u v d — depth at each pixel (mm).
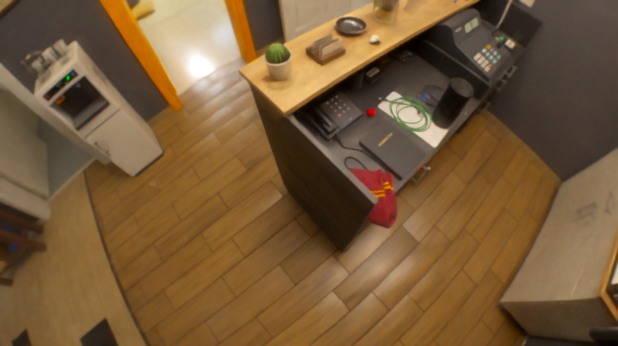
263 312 1344
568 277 774
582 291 632
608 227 697
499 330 1161
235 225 1590
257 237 1549
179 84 2228
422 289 1341
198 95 2134
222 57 2354
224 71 2251
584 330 626
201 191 1710
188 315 1339
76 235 1591
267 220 1595
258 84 766
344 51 796
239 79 2182
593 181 1031
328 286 1395
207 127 1959
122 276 1449
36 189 1612
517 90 1457
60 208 1707
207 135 1925
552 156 1458
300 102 725
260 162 1785
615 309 469
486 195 1565
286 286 1407
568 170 1374
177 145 1902
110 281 1431
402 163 854
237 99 2071
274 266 1464
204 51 2434
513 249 1377
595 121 1023
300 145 793
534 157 1608
